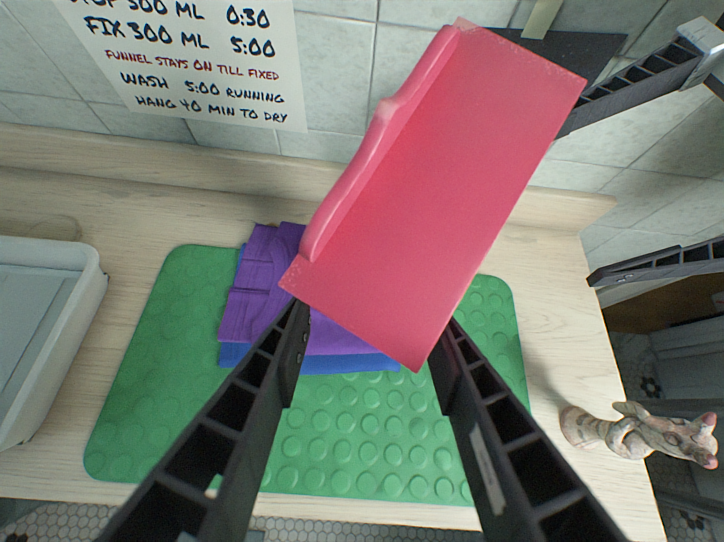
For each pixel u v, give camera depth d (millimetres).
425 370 334
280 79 284
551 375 347
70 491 266
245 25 245
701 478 1074
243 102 309
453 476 292
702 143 311
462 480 291
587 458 312
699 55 141
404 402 317
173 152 360
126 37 260
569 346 364
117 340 324
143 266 364
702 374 1099
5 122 354
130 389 301
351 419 306
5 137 359
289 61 268
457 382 67
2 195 390
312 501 277
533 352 357
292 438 294
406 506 281
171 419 293
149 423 290
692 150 320
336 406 310
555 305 387
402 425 308
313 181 387
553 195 377
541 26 228
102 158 379
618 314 1381
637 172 353
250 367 67
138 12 242
